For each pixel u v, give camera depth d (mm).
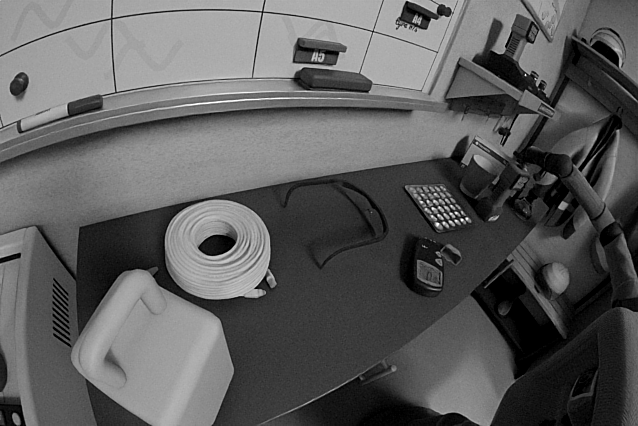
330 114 517
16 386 120
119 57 235
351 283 447
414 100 478
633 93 580
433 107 524
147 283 124
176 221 381
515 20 449
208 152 437
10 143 151
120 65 243
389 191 664
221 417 249
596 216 494
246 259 369
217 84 337
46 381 163
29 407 102
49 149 251
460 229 629
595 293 1001
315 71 373
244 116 425
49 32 145
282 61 369
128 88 271
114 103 253
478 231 644
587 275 1078
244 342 332
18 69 140
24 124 169
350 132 583
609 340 222
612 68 596
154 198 436
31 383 129
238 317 356
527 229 731
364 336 381
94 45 202
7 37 98
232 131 434
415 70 512
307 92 357
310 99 368
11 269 225
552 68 900
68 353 259
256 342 337
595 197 491
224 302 367
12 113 165
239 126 434
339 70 412
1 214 227
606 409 130
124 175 369
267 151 506
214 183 492
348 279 451
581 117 984
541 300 1126
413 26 421
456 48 535
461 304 1553
